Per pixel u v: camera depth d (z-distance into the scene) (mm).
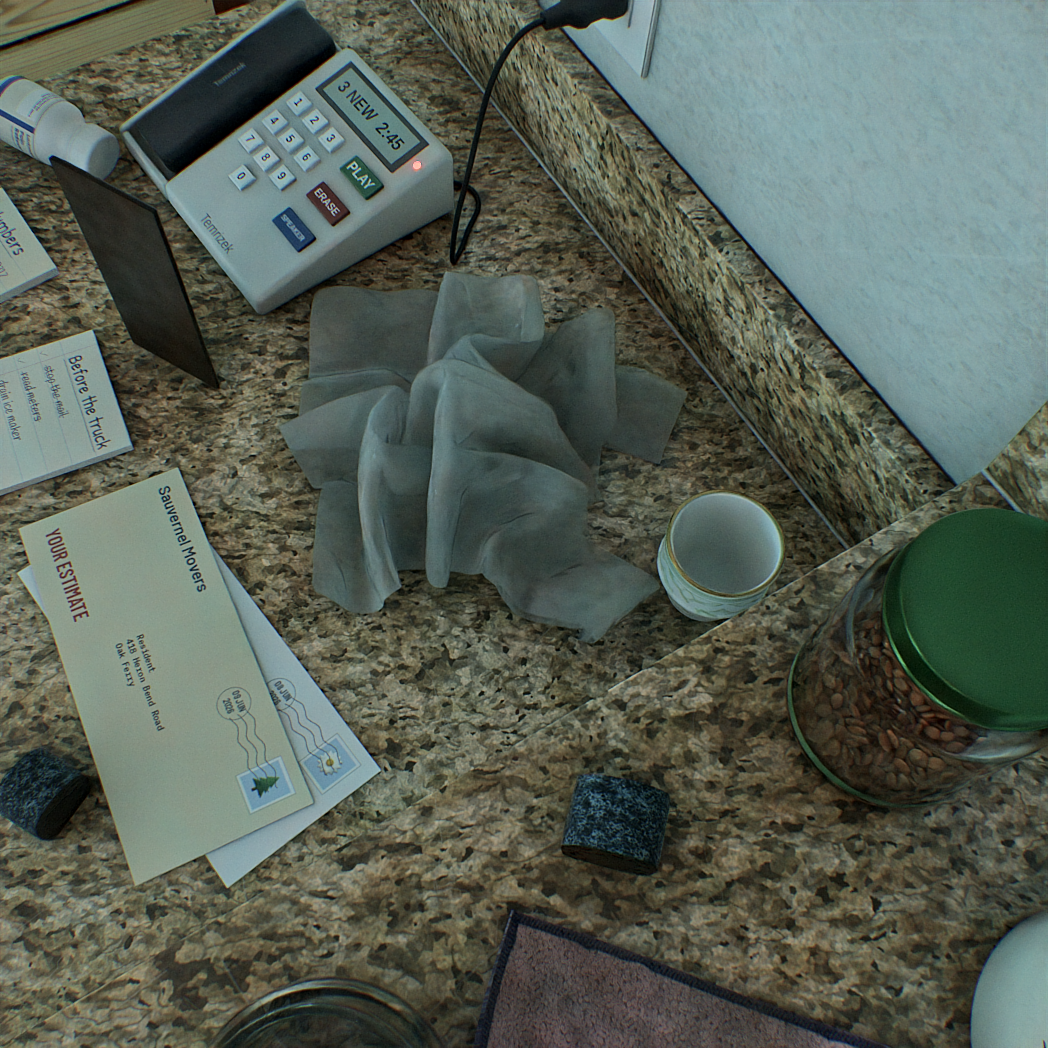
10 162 811
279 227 745
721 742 478
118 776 613
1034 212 468
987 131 470
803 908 449
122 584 663
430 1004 429
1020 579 372
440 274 777
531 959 433
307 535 685
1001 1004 405
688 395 738
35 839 600
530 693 645
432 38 880
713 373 742
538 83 770
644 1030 424
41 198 797
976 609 367
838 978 438
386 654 653
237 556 678
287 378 735
